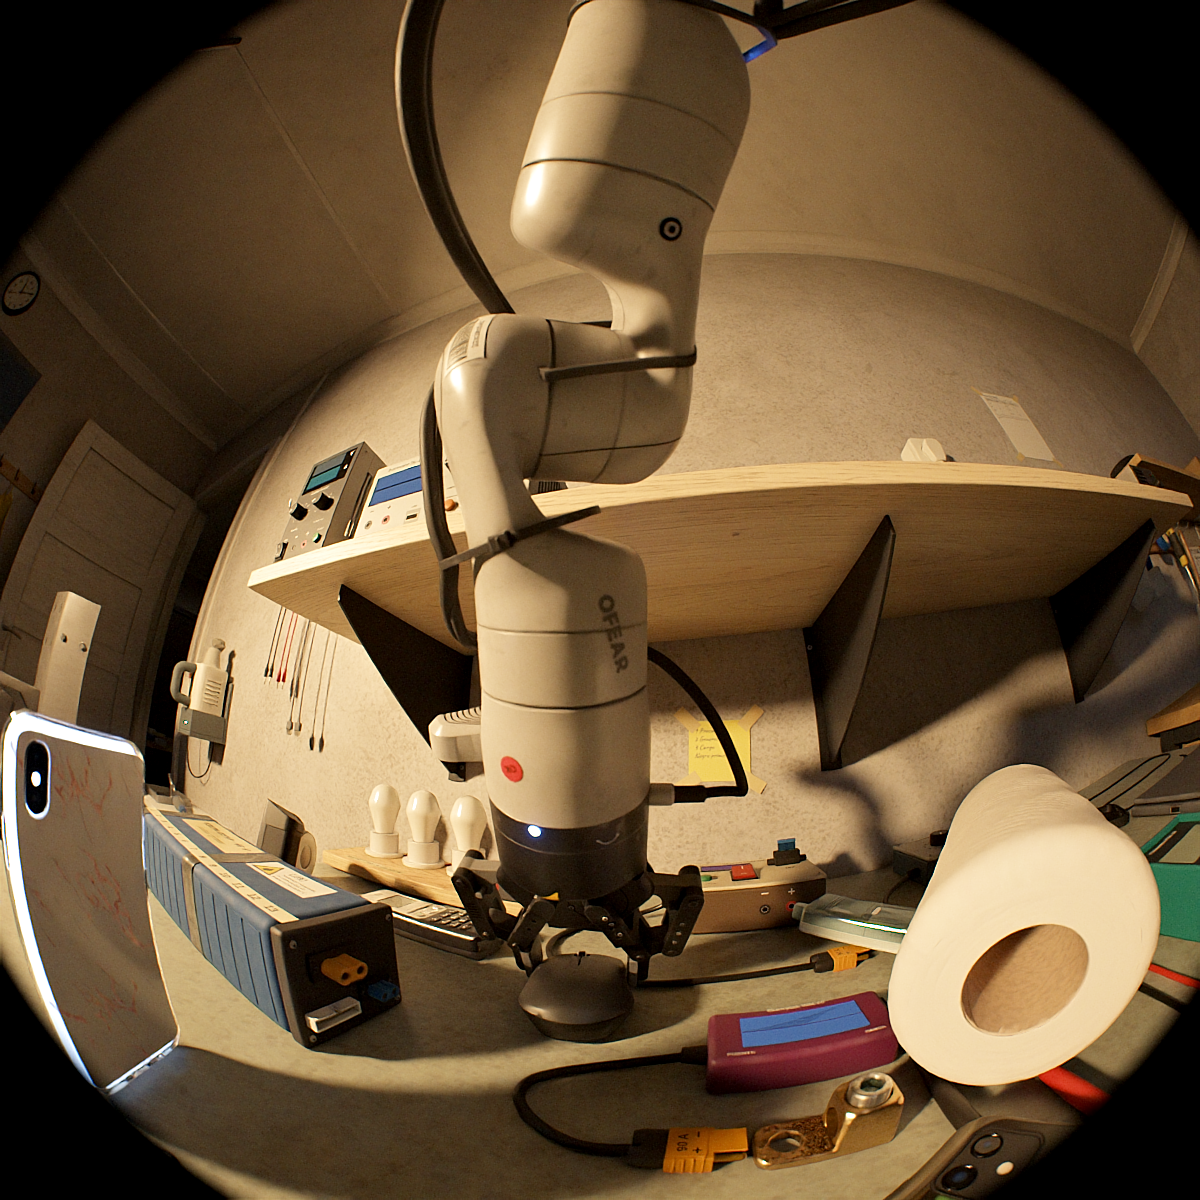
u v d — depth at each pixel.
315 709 0.616
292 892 0.140
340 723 0.592
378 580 0.346
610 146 0.058
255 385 1.313
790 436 0.616
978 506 0.229
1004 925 0.055
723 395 0.686
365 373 1.159
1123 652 0.303
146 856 0.123
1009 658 0.392
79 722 0.578
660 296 0.102
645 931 0.188
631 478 0.161
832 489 0.235
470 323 0.116
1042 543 0.262
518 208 0.081
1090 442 0.448
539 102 0.492
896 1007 0.069
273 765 0.593
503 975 0.199
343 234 0.796
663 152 0.059
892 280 0.807
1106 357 0.512
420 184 0.056
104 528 0.770
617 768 0.140
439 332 1.126
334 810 0.530
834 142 0.512
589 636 0.132
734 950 0.232
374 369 1.147
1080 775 0.281
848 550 0.306
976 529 0.258
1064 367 0.544
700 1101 0.075
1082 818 0.056
